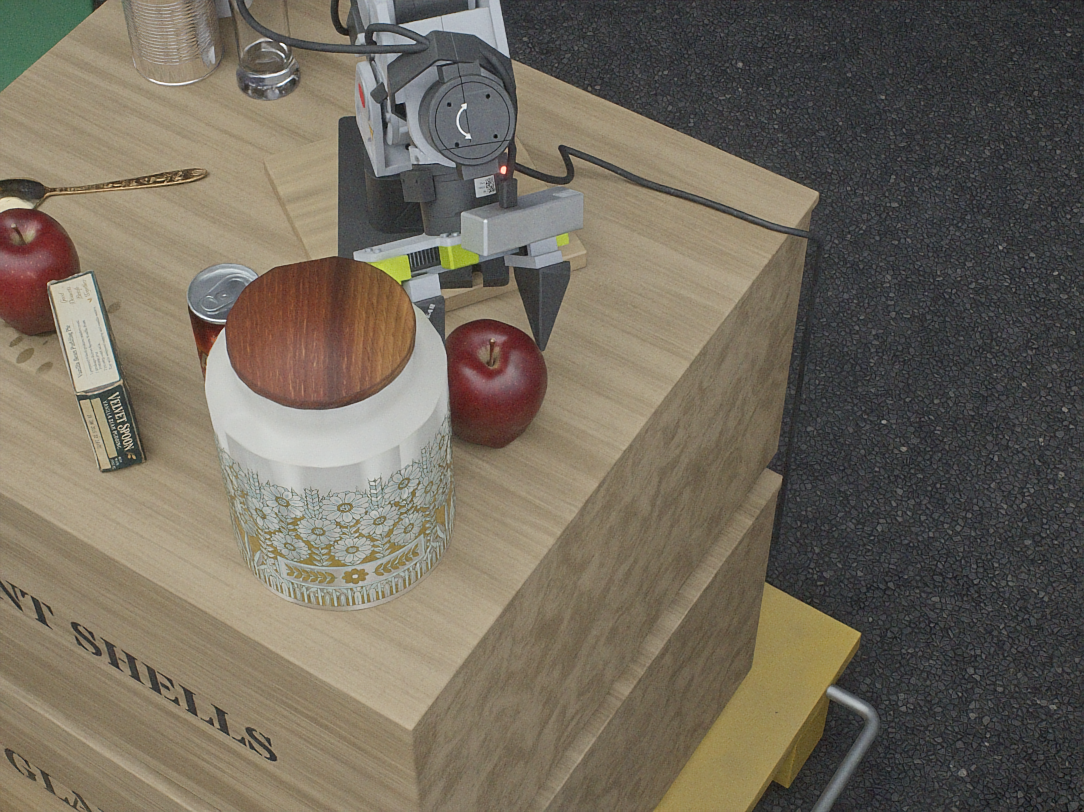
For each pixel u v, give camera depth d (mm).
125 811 1788
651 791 1983
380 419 1248
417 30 1310
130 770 1694
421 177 1353
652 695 1822
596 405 1469
